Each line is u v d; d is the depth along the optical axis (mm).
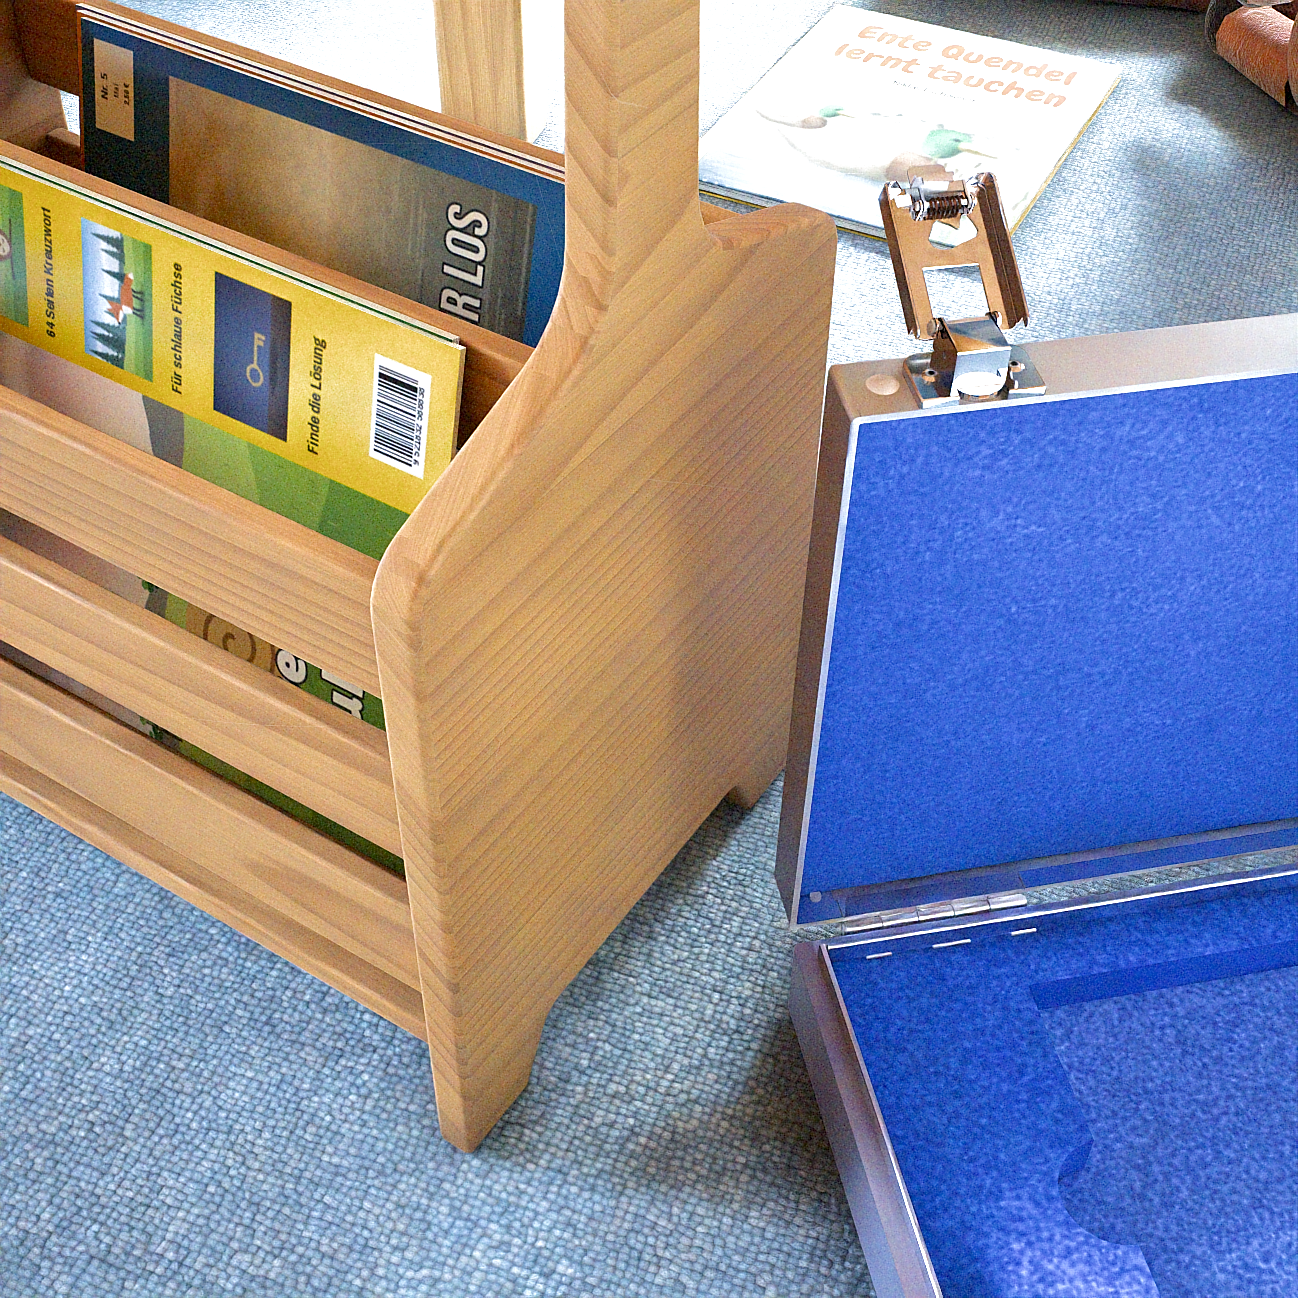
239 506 496
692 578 608
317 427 595
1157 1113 638
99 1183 633
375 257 680
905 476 530
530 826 574
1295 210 1123
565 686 555
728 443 589
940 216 514
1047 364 512
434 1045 605
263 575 500
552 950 630
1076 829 678
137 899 724
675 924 718
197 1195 630
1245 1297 589
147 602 678
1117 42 1291
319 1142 646
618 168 461
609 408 508
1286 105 1220
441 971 569
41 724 644
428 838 523
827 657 561
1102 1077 648
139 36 702
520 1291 606
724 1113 656
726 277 540
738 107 1194
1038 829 673
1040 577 573
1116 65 1264
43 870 734
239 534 494
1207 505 565
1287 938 671
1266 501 569
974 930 663
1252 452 552
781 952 708
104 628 572
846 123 1178
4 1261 612
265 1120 652
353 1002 689
